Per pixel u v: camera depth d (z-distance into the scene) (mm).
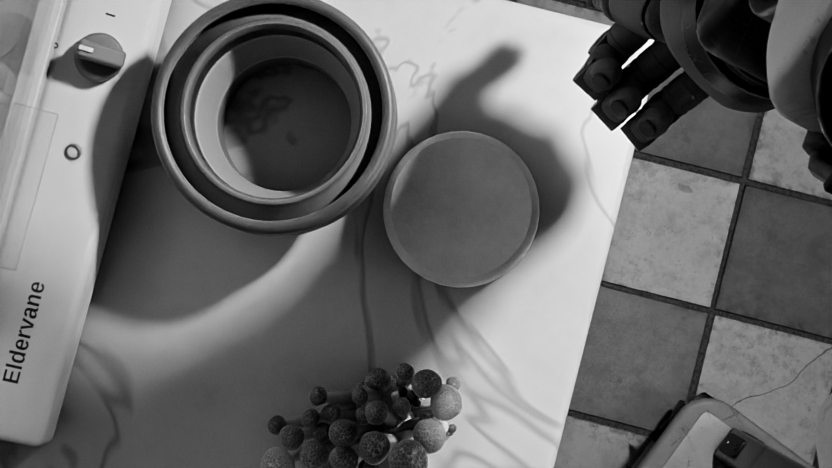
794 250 1574
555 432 719
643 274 1579
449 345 723
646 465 1417
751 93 511
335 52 674
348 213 729
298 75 734
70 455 727
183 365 727
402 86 732
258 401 725
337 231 729
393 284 726
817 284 1571
